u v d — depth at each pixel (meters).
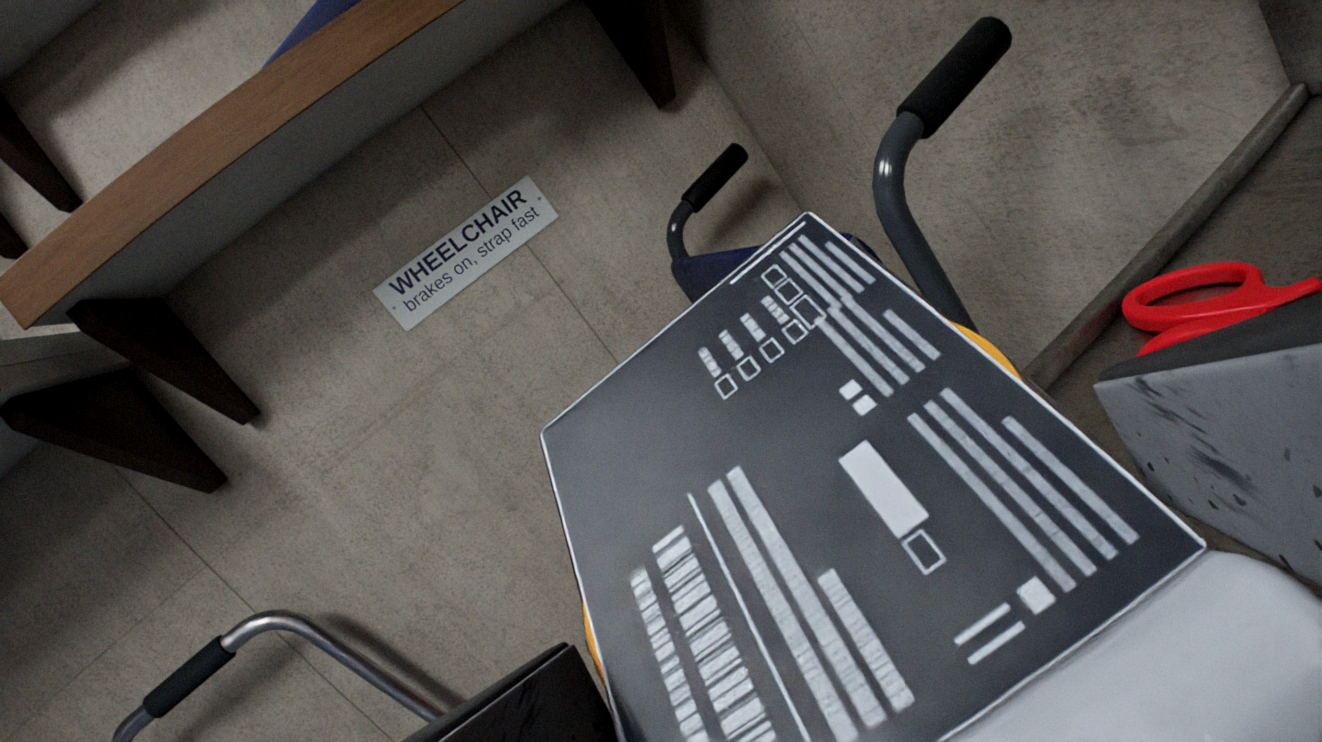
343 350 0.911
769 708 0.087
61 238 0.577
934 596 0.083
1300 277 0.276
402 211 0.913
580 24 0.953
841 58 0.770
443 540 0.977
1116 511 0.076
